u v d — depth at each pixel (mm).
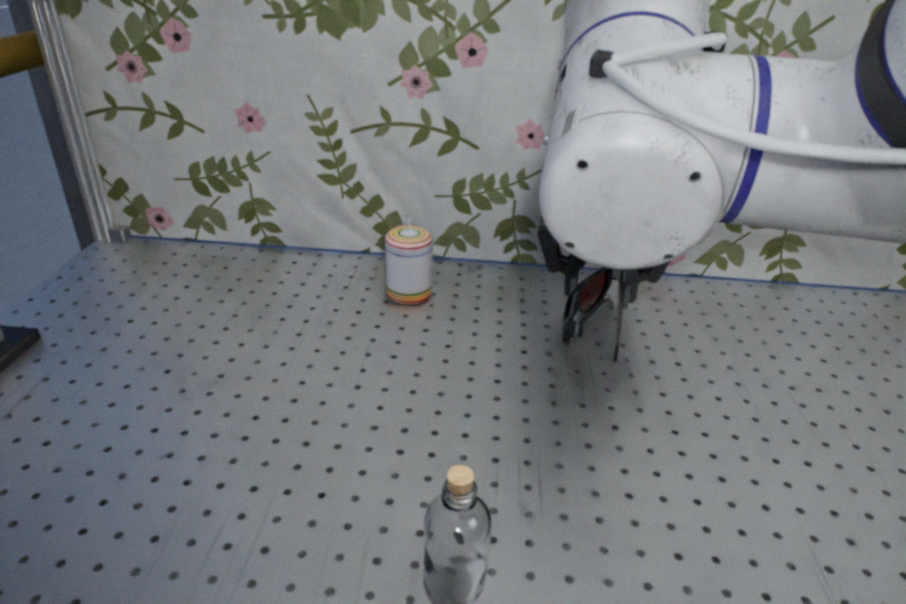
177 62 682
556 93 399
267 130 715
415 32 647
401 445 501
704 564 416
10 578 387
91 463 471
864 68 282
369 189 742
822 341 655
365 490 460
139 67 688
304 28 654
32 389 541
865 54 282
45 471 462
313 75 678
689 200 323
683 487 474
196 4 650
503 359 606
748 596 397
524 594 392
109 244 783
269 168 739
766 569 414
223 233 789
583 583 401
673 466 492
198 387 553
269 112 703
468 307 687
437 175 726
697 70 343
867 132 294
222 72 684
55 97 694
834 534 441
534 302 701
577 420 535
